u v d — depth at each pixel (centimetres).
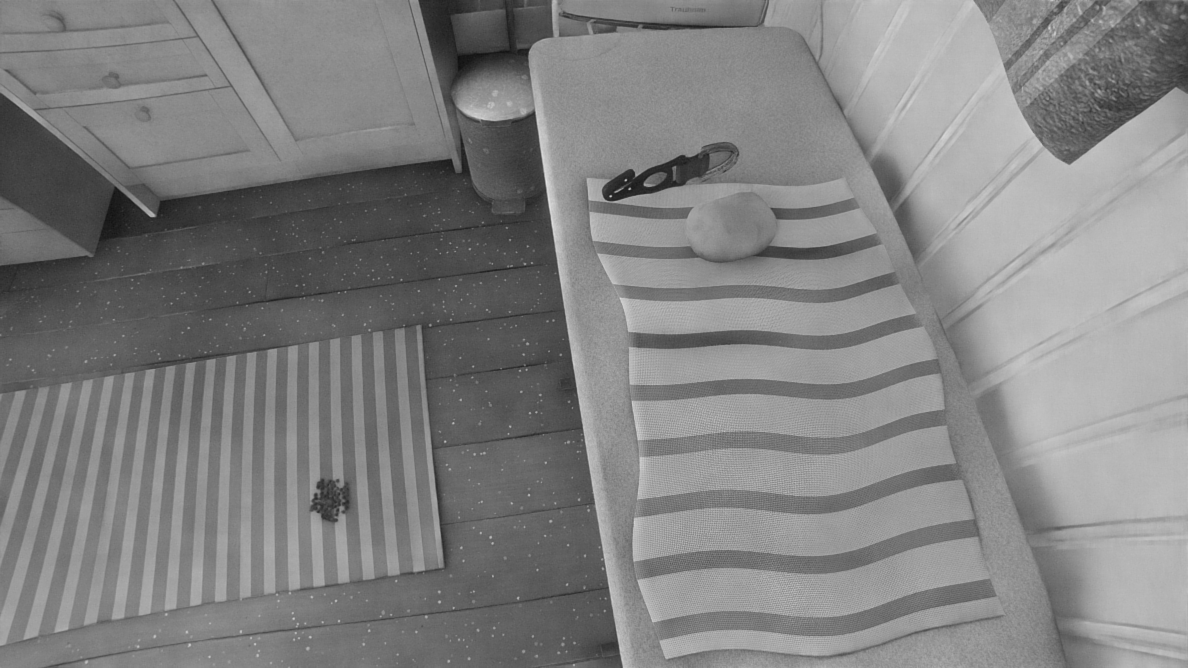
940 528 45.8
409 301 150.3
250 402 135.0
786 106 66.6
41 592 113.4
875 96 66.6
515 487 130.9
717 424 49.2
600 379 50.6
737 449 48.3
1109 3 26.7
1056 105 29.8
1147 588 39.9
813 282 55.9
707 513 45.8
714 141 63.4
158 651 110.5
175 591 115.1
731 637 41.7
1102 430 42.1
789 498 46.6
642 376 50.7
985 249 52.8
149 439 129.3
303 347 142.2
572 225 57.5
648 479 46.8
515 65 136.9
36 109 119.5
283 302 148.3
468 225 161.5
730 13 72.6
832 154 63.6
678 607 42.5
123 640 111.0
